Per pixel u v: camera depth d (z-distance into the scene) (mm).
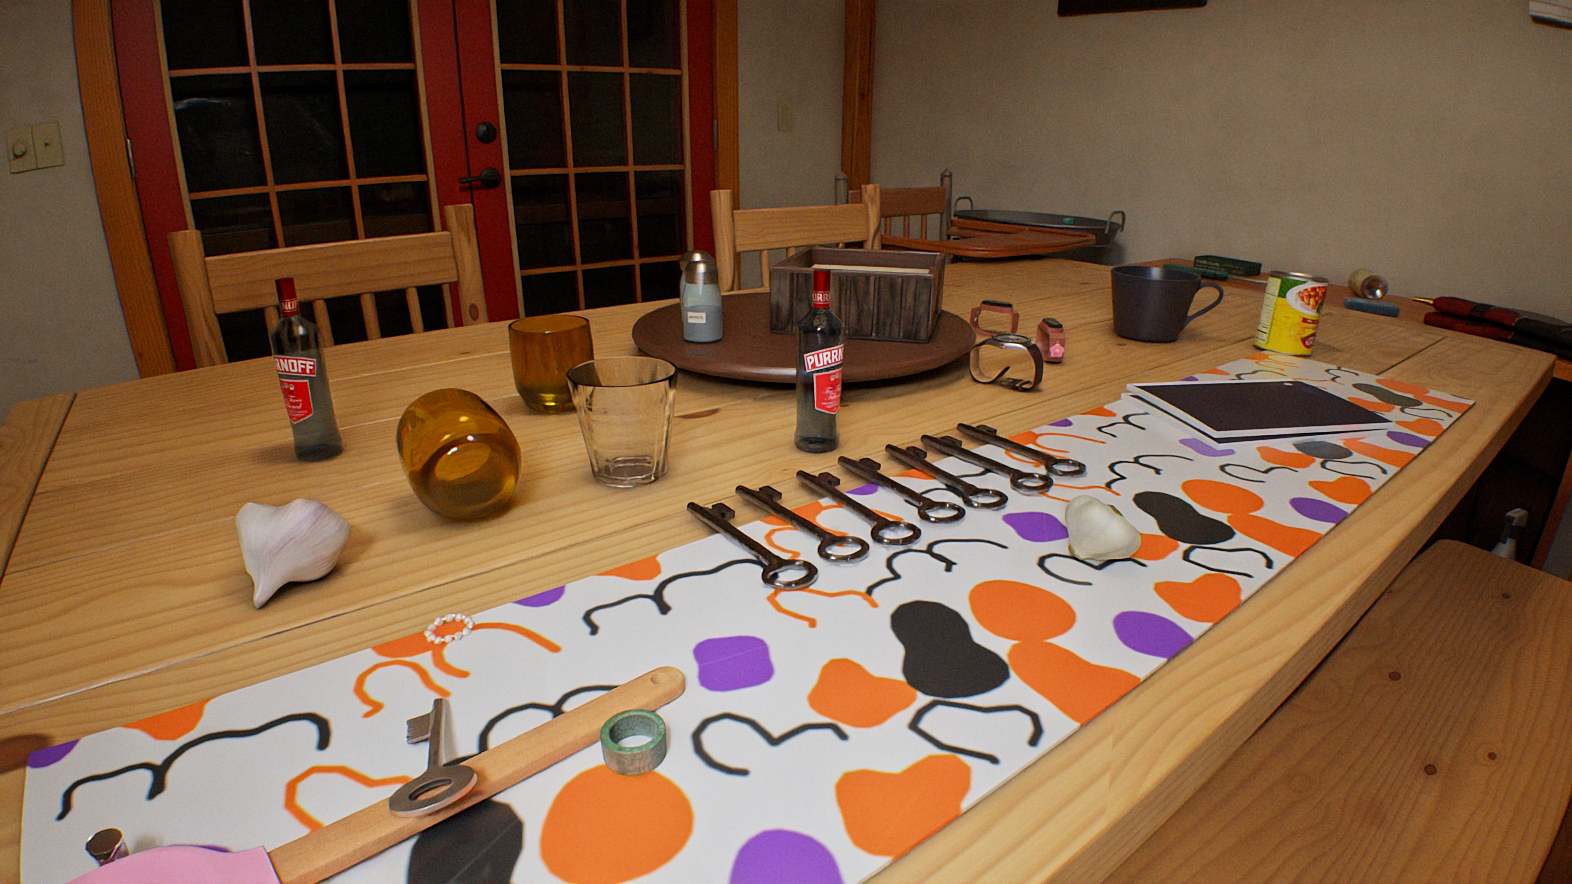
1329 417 709
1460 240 1681
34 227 1726
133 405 781
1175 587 462
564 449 670
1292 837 635
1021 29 2504
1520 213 1559
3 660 372
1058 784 323
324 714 351
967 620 431
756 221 1590
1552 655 847
